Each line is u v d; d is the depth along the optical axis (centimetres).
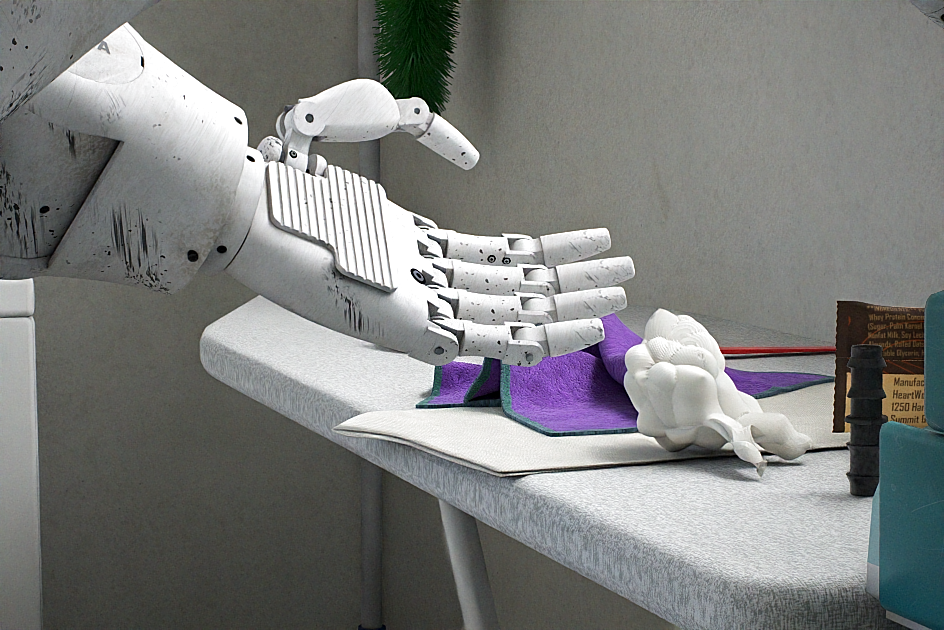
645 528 87.5
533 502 96.6
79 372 259.0
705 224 183.3
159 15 258.1
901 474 74.7
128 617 263.4
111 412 260.6
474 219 236.4
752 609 78.2
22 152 86.1
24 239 88.9
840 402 107.0
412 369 136.2
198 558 265.4
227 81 261.3
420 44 225.4
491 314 96.5
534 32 217.7
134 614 263.6
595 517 90.9
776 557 81.9
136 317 260.5
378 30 246.9
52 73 50.1
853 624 78.1
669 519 89.1
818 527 87.3
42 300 256.9
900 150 153.7
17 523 176.6
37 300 256.7
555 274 98.9
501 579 233.1
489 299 96.8
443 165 245.2
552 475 99.3
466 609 151.5
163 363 262.0
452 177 242.5
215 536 265.8
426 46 225.4
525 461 101.5
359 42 247.1
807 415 115.0
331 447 269.3
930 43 149.4
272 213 91.8
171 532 264.1
